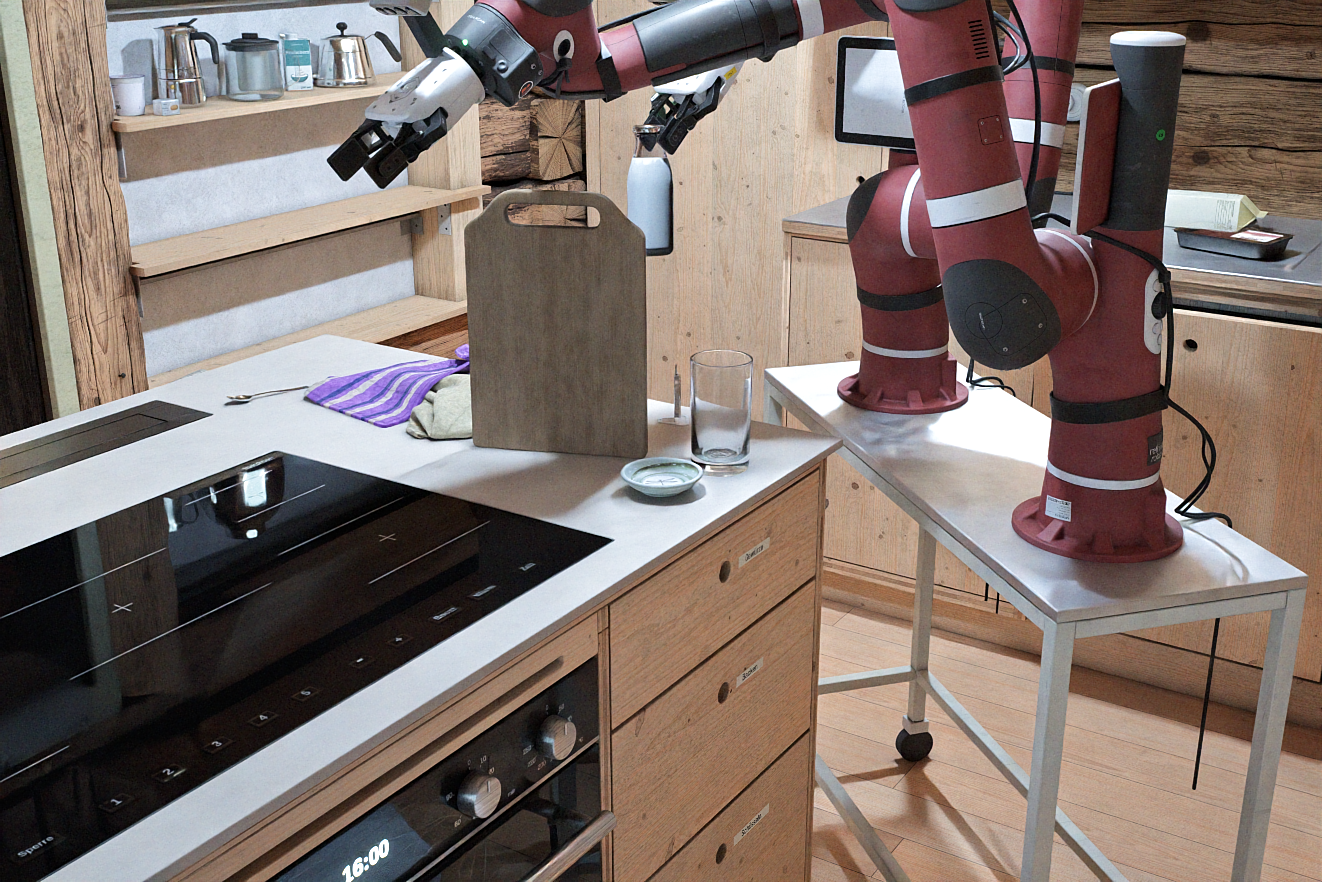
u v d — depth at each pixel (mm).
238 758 1213
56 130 2830
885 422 2293
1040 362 2947
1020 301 1631
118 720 1269
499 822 1455
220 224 3382
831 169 3828
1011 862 2597
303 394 2109
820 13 1744
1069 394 1821
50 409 2970
